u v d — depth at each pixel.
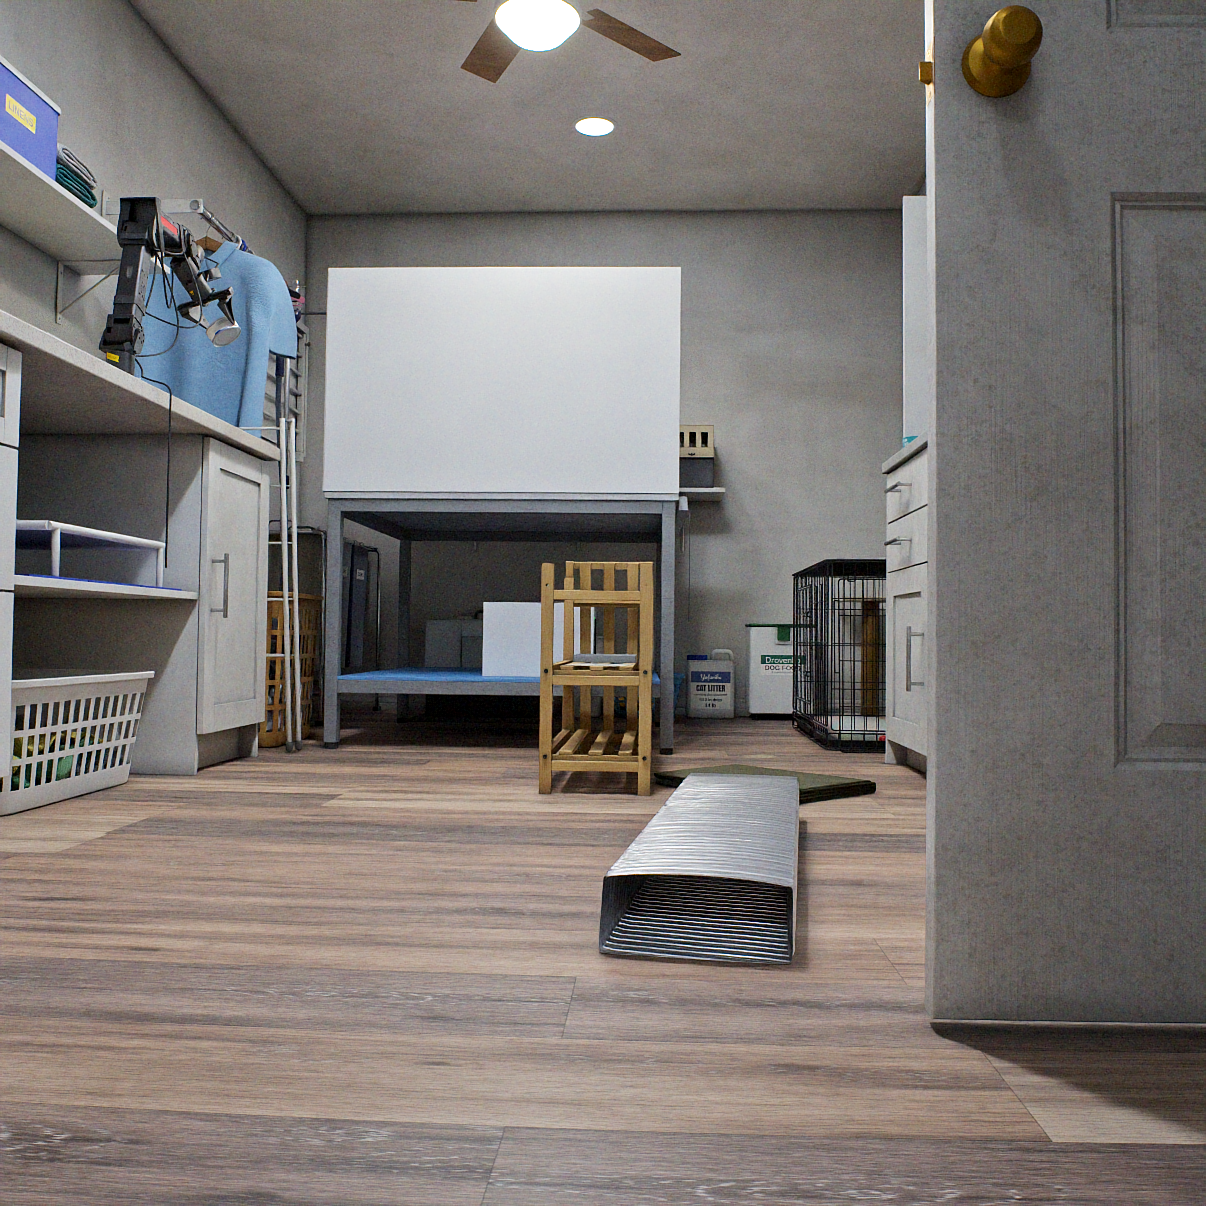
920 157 4.628
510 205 5.223
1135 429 1.030
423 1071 0.915
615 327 3.459
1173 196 1.030
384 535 5.293
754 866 1.309
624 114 4.288
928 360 1.065
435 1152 0.770
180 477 2.807
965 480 1.030
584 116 4.304
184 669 2.791
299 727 3.361
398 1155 0.764
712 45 3.769
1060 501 1.025
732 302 5.238
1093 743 1.016
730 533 5.203
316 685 4.864
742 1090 0.884
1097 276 1.030
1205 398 1.021
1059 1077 0.911
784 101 4.161
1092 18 1.038
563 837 1.998
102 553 2.812
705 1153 0.774
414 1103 0.851
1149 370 1.028
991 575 1.026
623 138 4.498
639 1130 0.810
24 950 1.235
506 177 4.900
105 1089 0.863
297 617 3.330
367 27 3.675
